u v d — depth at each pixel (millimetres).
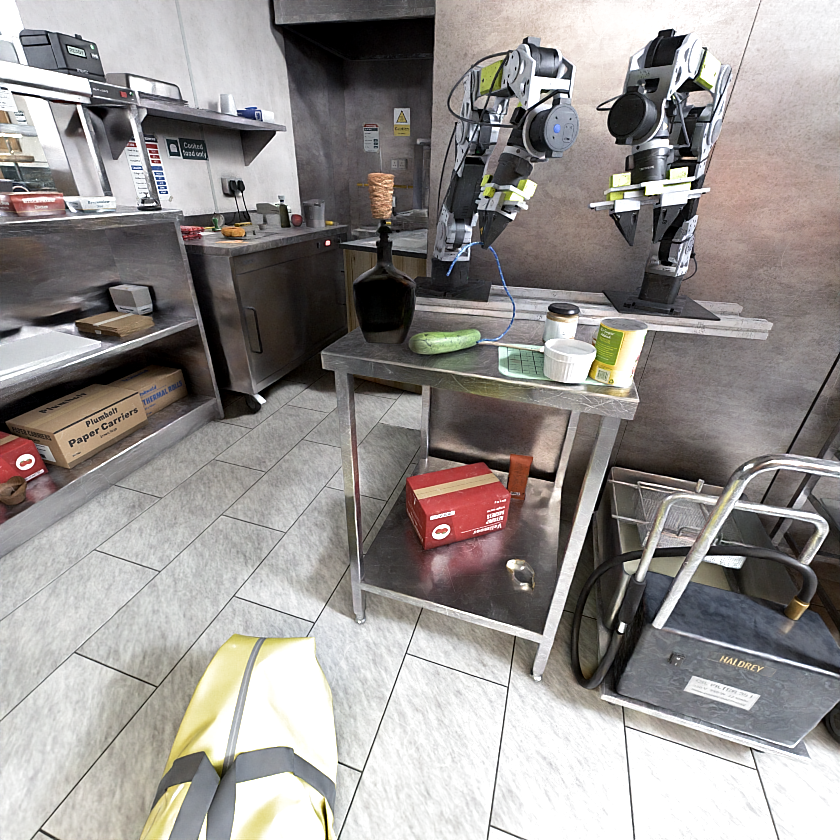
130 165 2097
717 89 783
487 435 1669
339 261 2960
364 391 2714
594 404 735
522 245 1309
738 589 1291
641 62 697
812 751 1055
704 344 1286
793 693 869
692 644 889
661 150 721
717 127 839
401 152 3866
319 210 2689
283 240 2273
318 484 1891
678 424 1423
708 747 1055
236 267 2000
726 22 964
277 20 2770
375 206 3557
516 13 1063
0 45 1372
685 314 1012
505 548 1336
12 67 1282
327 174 3754
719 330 1018
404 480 1936
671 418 1421
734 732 975
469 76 823
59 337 1694
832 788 991
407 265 2361
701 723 989
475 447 1712
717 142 1064
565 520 1744
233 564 1493
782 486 1416
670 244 988
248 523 1668
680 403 1389
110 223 1575
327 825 775
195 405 2193
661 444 1473
